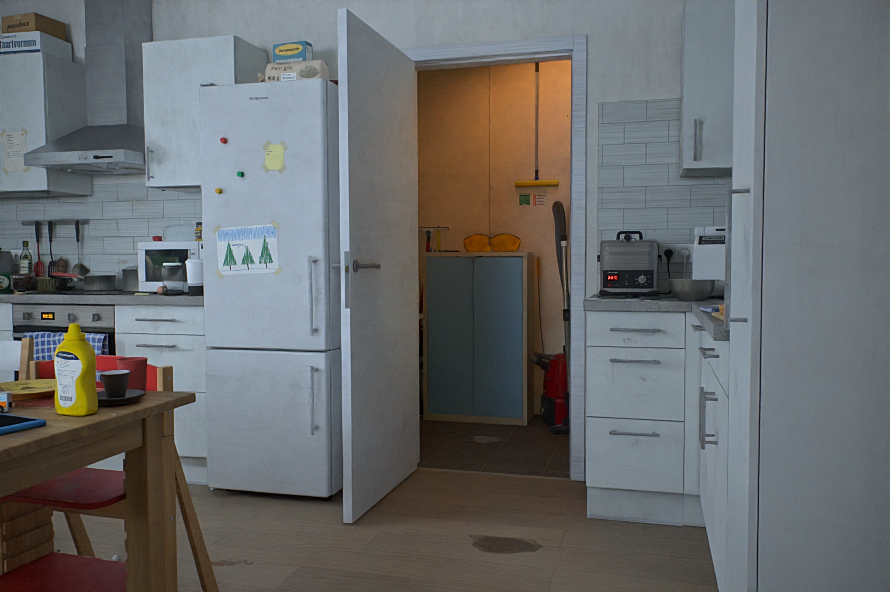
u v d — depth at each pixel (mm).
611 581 2472
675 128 3403
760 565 1460
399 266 3499
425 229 5240
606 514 3061
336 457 3309
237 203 3259
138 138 3849
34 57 3900
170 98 3703
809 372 1419
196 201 4070
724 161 3047
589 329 2976
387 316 3354
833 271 1399
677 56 3387
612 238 3501
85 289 4031
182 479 1982
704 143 3063
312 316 3137
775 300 1428
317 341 3193
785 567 1448
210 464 3361
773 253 1425
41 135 3914
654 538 2850
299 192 3179
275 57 3609
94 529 2973
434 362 4924
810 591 1439
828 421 1415
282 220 3207
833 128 1387
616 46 3454
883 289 1379
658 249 3449
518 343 4769
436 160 5235
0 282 3694
